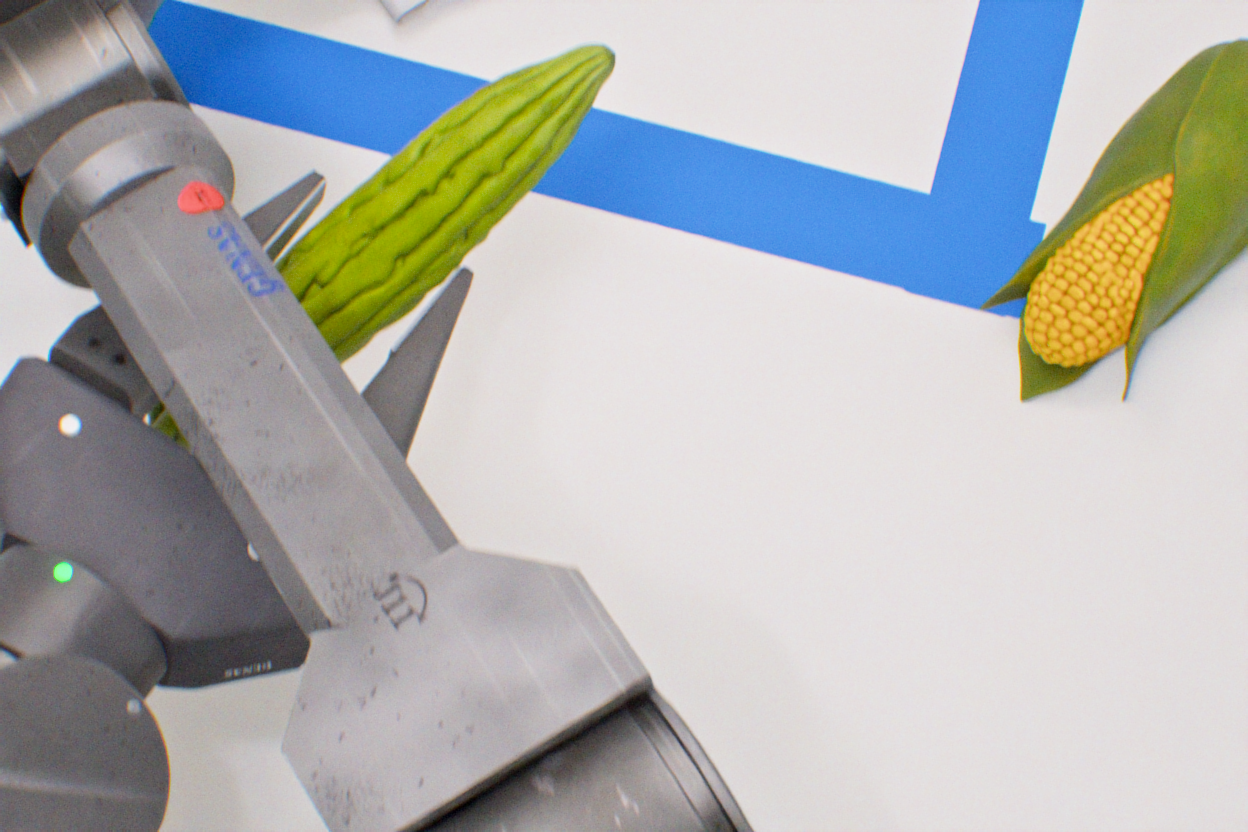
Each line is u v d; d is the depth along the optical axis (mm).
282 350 827
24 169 871
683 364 1203
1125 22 1234
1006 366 1203
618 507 1191
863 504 1191
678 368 1203
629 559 1186
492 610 772
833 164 1221
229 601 874
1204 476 1194
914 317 1207
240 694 1175
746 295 1209
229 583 876
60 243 872
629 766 750
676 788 747
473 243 941
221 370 828
